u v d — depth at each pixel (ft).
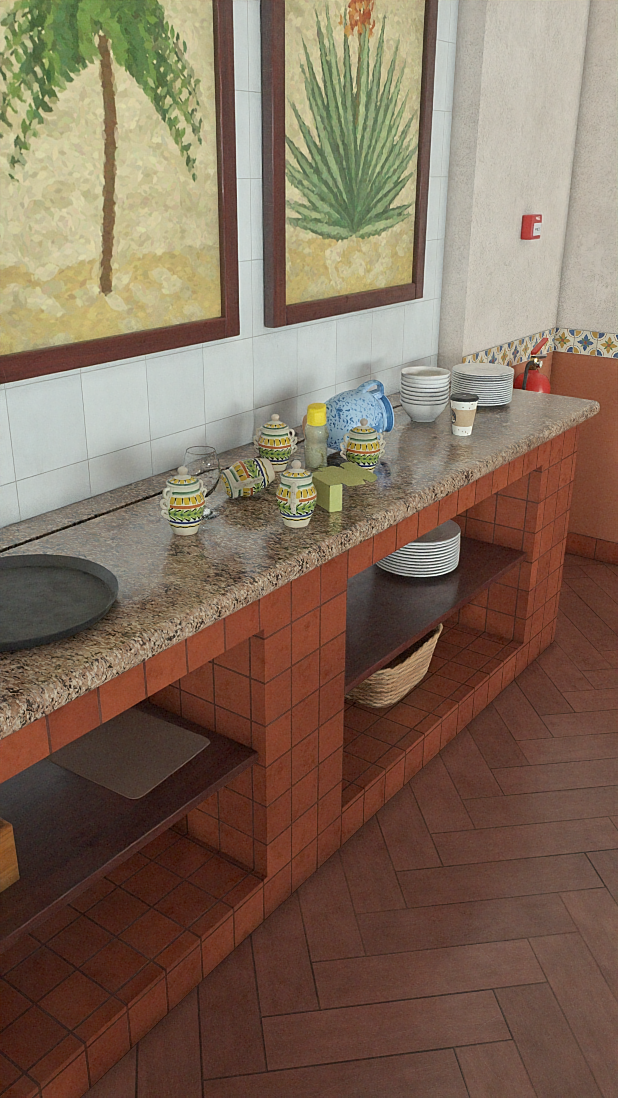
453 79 9.888
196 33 6.773
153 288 7.008
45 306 6.254
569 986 6.491
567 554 13.752
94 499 7.013
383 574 9.396
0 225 5.839
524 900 7.250
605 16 11.350
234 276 7.621
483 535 10.237
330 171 8.425
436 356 10.997
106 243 6.549
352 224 8.889
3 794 6.077
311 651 6.687
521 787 8.573
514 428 8.999
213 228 7.378
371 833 7.969
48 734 4.764
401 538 7.410
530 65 10.528
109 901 6.683
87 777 6.237
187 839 7.303
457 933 6.934
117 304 6.759
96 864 5.474
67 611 5.220
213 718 6.740
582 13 11.306
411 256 9.889
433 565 9.158
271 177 7.739
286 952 6.756
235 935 6.743
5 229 5.874
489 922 7.037
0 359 5.998
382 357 10.022
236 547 6.148
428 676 9.664
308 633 6.597
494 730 9.439
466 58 9.747
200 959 6.435
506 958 6.717
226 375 8.023
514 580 10.173
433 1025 6.189
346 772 8.123
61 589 5.490
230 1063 5.918
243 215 7.731
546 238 11.974
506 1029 6.164
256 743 6.535
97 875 5.437
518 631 10.340
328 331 9.099
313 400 9.163
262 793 6.663
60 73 5.936
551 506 10.059
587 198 12.125
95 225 6.435
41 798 6.041
